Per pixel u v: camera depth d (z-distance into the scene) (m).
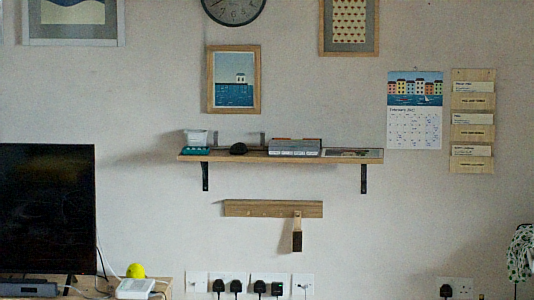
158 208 6.334
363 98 6.179
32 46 6.259
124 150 6.303
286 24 6.153
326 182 6.254
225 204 6.289
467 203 6.219
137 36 6.214
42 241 6.128
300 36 6.157
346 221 6.275
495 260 6.251
